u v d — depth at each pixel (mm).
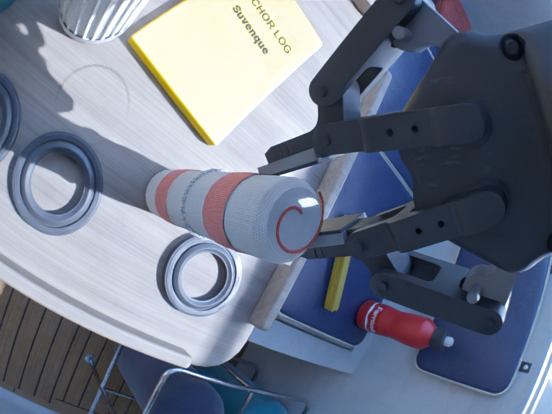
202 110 259
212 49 257
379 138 114
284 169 154
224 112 271
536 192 87
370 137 116
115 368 878
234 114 276
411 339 652
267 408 744
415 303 127
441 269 133
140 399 627
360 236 136
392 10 100
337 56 120
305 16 313
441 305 119
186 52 244
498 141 92
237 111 278
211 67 259
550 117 62
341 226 148
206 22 251
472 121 89
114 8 159
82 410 792
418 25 103
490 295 112
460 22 985
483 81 89
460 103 96
